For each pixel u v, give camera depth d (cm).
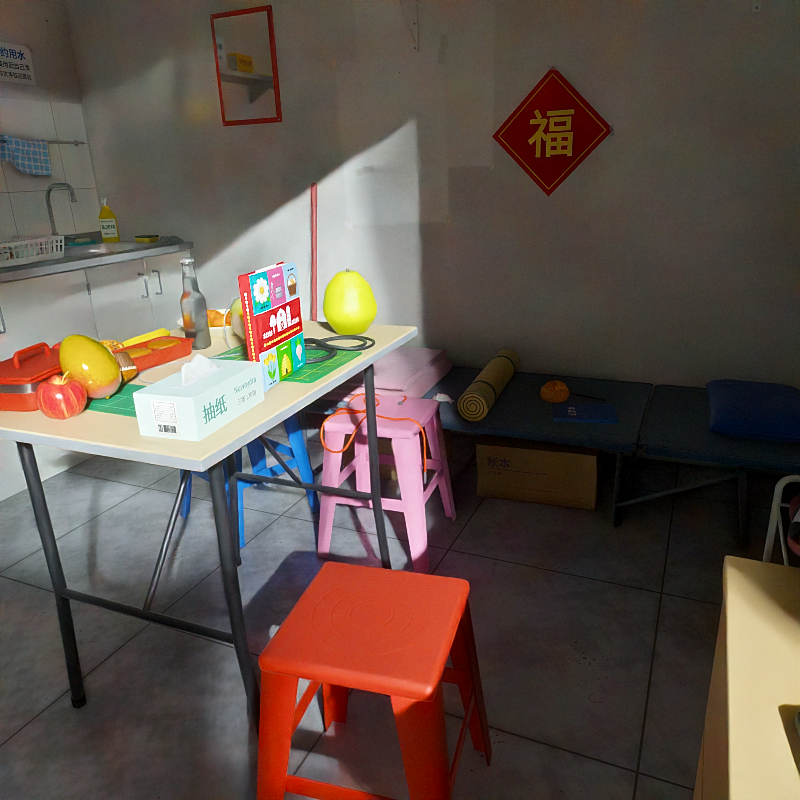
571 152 231.5
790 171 207.6
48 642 166.7
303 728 137.9
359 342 149.6
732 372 233.4
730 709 46.7
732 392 201.9
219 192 296.6
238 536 192.7
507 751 130.6
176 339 144.8
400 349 264.2
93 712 144.3
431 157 252.5
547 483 221.0
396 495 234.5
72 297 253.8
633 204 229.0
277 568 194.0
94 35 296.9
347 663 95.4
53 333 248.0
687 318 233.7
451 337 273.1
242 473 183.8
